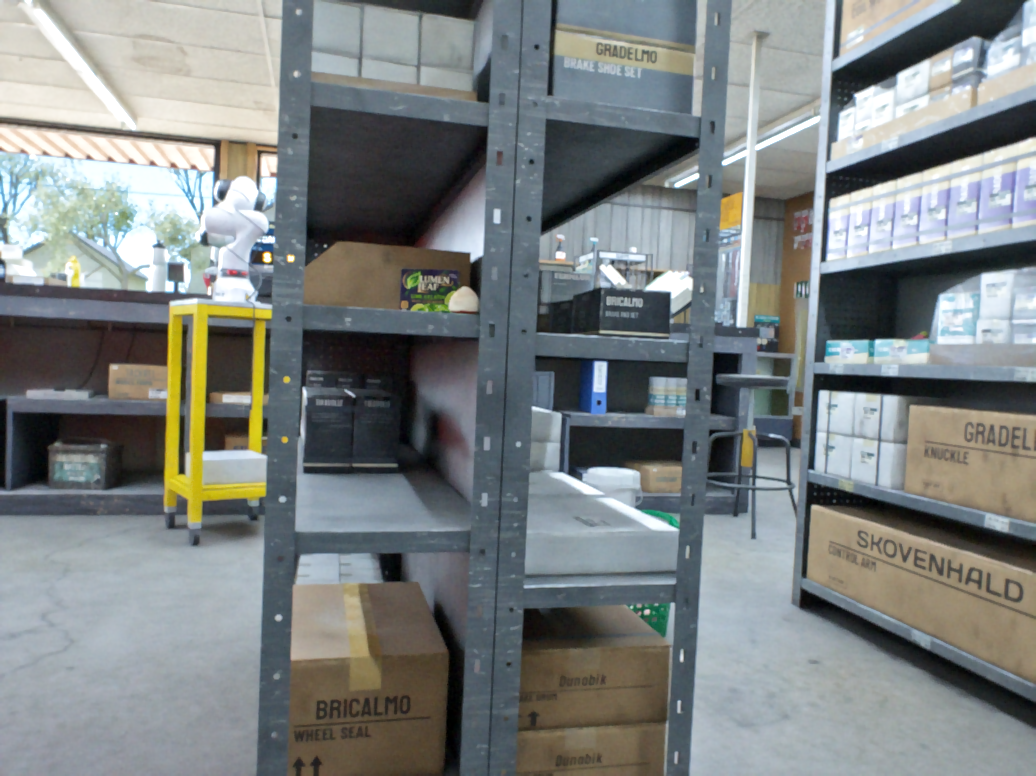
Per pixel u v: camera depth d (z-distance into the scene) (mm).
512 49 1051
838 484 2413
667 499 4160
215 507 3609
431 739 1242
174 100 6048
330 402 1507
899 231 2208
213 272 3888
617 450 4818
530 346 1076
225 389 4249
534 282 1073
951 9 2120
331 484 1389
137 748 1488
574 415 4062
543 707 1163
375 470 1537
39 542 2972
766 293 8541
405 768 1233
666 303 1176
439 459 1607
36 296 3388
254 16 4458
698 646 2180
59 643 1988
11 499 3403
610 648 1184
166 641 2036
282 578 1011
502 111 1051
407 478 1497
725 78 1128
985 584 1882
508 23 1048
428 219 1891
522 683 1155
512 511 1081
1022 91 1817
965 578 1941
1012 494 1829
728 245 6248
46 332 4024
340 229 2155
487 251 1055
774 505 4569
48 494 3437
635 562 1188
